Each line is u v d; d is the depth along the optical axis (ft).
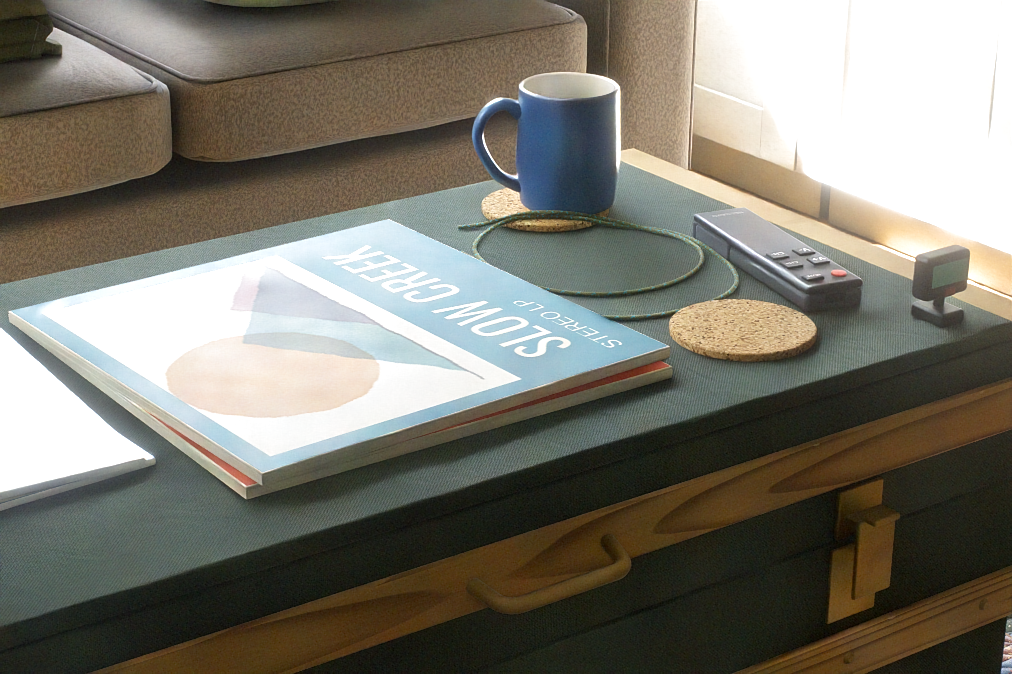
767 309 4.999
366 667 4.178
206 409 4.376
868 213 9.757
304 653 4.047
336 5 7.684
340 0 7.741
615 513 4.405
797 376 4.694
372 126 7.492
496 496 4.236
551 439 4.388
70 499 4.121
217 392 4.454
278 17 7.573
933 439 4.920
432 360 4.619
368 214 5.638
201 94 7.102
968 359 4.939
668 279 5.226
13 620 3.701
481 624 4.318
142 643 3.854
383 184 7.713
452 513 4.187
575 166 5.497
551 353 4.661
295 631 4.018
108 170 6.951
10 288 5.128
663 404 4.552
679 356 4.790
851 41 9.367
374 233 5.347
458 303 4.923
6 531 3.999
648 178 5.934
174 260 5.312
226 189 7.360
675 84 8.273
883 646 5.054
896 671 5.151
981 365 4.973
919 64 9.069
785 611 4.846
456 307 4.900
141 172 7.033
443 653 4.283
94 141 6.889
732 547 4.677
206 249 5.385
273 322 4.807
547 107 5.458
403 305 4.908
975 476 5.090
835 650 4.955
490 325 4.803
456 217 5.623
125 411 4.492
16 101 6.778
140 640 3.849
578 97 5.684
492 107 5.536
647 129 8.263
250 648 3.969
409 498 4.139
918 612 5.090
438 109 7.628
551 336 4.748
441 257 5.196
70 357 4.656
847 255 5.391
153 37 7.431
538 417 4.485
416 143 7.792
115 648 3.823
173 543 3.962
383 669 4.205
